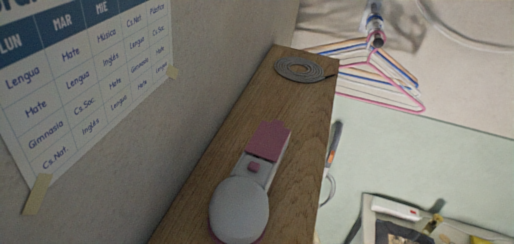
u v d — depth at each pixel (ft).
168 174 1.054
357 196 5.055
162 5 0.713
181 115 1.022
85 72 0.531
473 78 3.430
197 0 0.894
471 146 3.914
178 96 0.956
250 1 1.458
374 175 4.688
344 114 4.230
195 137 1.228
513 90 3.368
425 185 4.499
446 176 4.295
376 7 3.154
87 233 0.674
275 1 2.069
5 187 0.438
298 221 1.159
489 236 4.495
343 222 5.538
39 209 0.515
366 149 4.454
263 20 1.865
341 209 5.355
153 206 1.001
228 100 1.579
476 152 3.941
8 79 0.396
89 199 0.648
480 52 3.254
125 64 0.638
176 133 1.023
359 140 4.402
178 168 1.135
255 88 1.891
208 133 1.392
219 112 1.475
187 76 0.980
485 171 4.058
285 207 1.204
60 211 0.568
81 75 0.523
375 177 4.704
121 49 0.611
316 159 1.444
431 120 3.881
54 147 0.508
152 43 0.718
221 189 0.988
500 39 3.124
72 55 0.491
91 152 0.612
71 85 0.507
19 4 0.382
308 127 1.635
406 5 3.219
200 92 1.140
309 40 3.775
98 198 0.680
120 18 0.581
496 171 4.007
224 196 0.962
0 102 0.393
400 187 4.666
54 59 0.459
